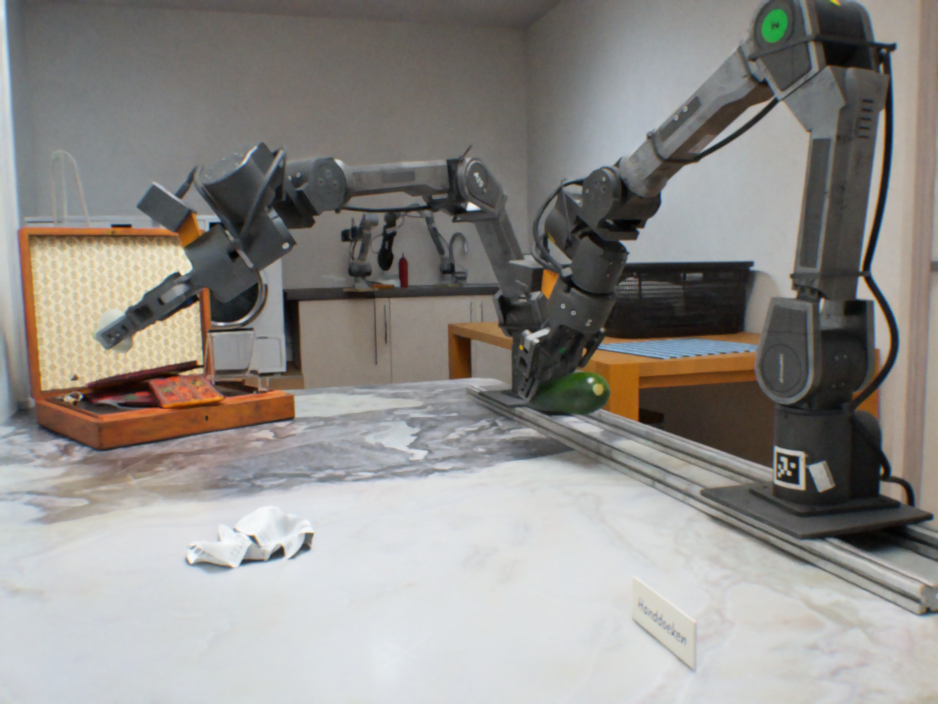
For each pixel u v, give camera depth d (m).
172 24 4.633
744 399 3.173
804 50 0.645
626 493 0.851
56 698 0.461
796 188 2.821
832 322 0.724
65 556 0.693
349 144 4.980
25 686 0.474
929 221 2.366
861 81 0.640
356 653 0.511
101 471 0.986
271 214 0.869
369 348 4.544
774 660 0.489
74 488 0.910
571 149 4.618
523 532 0.734
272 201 0.906
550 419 1.154
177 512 0.814
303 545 0.711
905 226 2.389
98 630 0.548
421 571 0.646
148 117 4.651
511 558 0.670
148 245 1.415
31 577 0.646
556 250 4.902
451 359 3.783
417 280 5.186
